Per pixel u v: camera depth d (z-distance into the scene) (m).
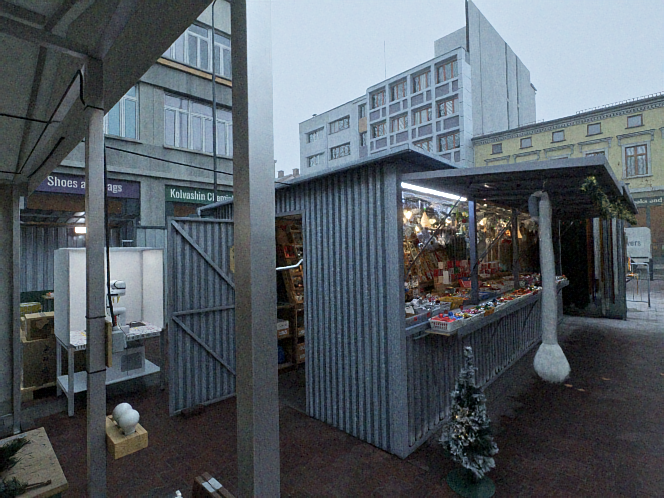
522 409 3.298
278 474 0.500
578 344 5.421
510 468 2.425
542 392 3.672
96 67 1.158
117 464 2.571
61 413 3.427
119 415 1.174
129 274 4.411
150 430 3.056
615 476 2.318
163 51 0.980
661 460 2.477
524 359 4.757
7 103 2.322
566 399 3.494
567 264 7.557
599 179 2.362
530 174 2.273
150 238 7.207
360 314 2.835
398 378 2.571
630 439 2.752
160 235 7.356
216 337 3.623
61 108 1.541
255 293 0.481
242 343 0.491
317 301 3.196
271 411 0.494
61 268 3.518
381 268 2.687
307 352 3.272
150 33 1.051
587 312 7.472
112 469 2.511
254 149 0.487
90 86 1.144
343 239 2.954
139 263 4.500
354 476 2.375
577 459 2.509
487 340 3.895
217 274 3.649
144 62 1.087
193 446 2.789
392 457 2.582
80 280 4.036
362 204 2.810
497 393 3.672
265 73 0.505
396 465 2.486
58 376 3.825
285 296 5.369
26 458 1.318
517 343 4.737
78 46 1.127
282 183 3.115
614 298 7.027
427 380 2.871
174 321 3.340
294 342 4.499
